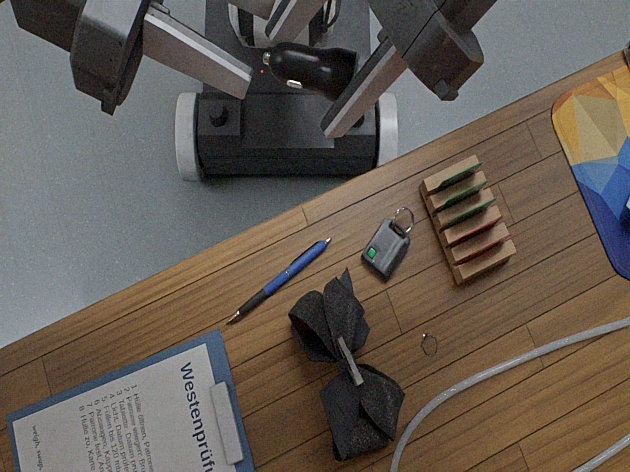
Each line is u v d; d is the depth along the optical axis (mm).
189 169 1427
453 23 260
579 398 598
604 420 595
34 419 572
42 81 1610
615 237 632
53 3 263
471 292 617
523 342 608
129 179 1562
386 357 600
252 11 329
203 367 588
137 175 1565
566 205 641
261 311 605
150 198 1553
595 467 585
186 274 610
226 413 573
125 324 597
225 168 1469
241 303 606
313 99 1422
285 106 1415
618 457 588
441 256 624
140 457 568
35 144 1572
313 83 317
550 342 609
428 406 591
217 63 293
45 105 1596
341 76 309
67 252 1515
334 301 584
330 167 1474
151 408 578
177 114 1393
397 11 258
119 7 264
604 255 630
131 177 1563
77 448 568
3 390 579
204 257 614
